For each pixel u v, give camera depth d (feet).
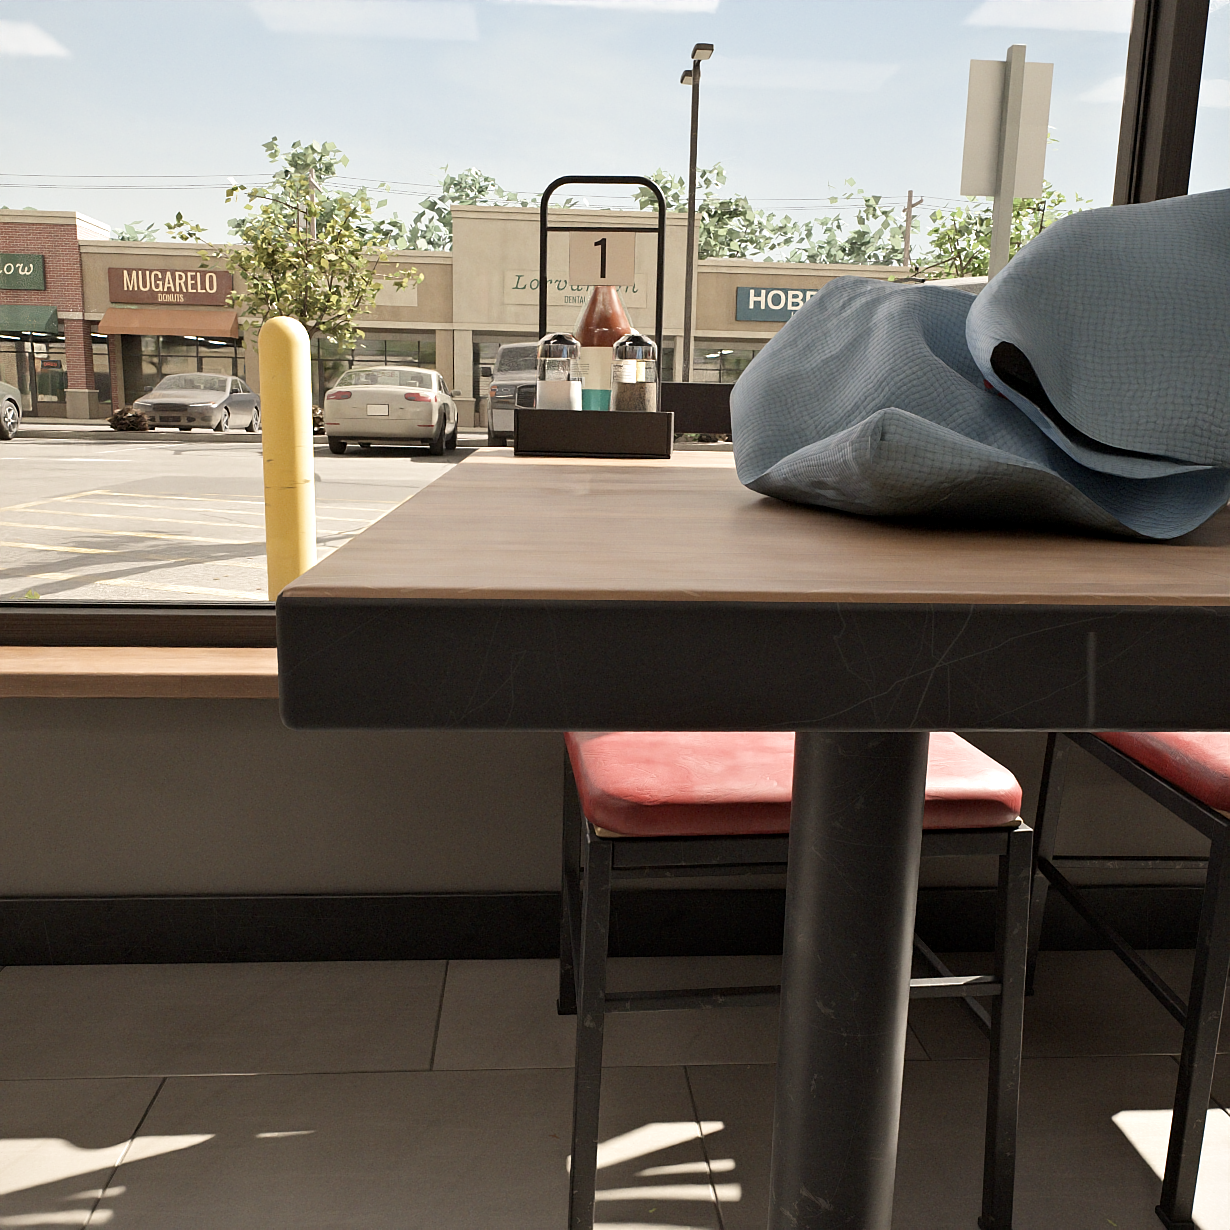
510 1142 3.778
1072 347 1.161
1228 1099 4.109
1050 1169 3.703
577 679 0.686
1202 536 1.080
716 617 0.685
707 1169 3.675
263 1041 4.343
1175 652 0.711
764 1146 3.787
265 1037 4.370
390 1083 4.093
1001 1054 3.271
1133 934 5.232
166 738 4.767
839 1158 2.056
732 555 0.856
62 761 4.754
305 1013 4.549
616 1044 4.382
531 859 4.990
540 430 2.568
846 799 1.932
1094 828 5.158
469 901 4.964
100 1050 4.259
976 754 3.401
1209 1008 3.320
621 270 2.668
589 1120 3.136
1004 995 3.241
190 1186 3.532
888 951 1.987
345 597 0.668
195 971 4.864
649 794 2.999
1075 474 1.197
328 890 4.950
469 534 0.958
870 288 1.476
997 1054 3.286
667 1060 4.282
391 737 4.837
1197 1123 3.381
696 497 1.431
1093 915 4.126
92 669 4.278
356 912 4.936
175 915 4.878
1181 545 0.996
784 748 3.321
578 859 4.387
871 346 1.370
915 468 0.989
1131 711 0.717
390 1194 3.516
